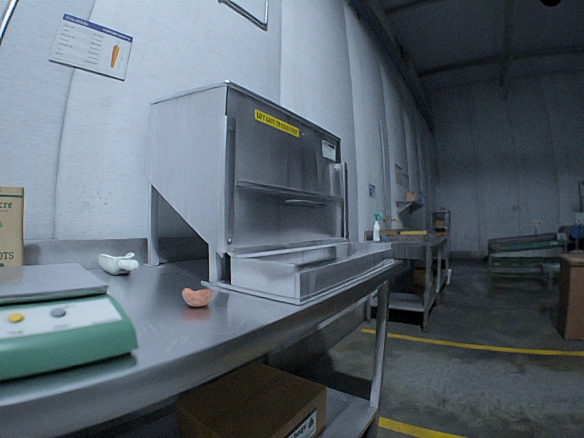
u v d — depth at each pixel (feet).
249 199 2.137
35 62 1.949
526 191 19.272
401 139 13.710
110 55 2.640
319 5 7.036
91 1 2.313
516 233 19.824
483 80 21.068
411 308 7.746
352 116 8.381
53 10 1.969
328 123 7.032
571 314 4.963
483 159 21.703
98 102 2.611
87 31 2.350
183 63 3.535
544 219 18.232
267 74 5.072
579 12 9.349
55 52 2.097
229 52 4.255
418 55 18.949
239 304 1.535
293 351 5.538
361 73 9.396
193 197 2.210
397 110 13.523
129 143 2.968
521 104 19.115
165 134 2.614
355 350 6.637
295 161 2.709
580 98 15.427
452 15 13.656
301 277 1.534
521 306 8.329
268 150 2.383
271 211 2.347
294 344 5.573
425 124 22.008
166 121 2.620
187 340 0.987
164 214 3.375
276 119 2.478
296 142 2.732
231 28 4.267
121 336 0.771
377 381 3.209
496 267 16.264
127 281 2.002
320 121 6.692
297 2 6.050
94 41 2.446
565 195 16.998
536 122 18.374
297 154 2.740
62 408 0.507
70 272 1.146
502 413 3.246
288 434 2.231
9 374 0.464
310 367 5.834
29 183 2.049
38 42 1.926
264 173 2.337
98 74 2.567
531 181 18.965
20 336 0.541
